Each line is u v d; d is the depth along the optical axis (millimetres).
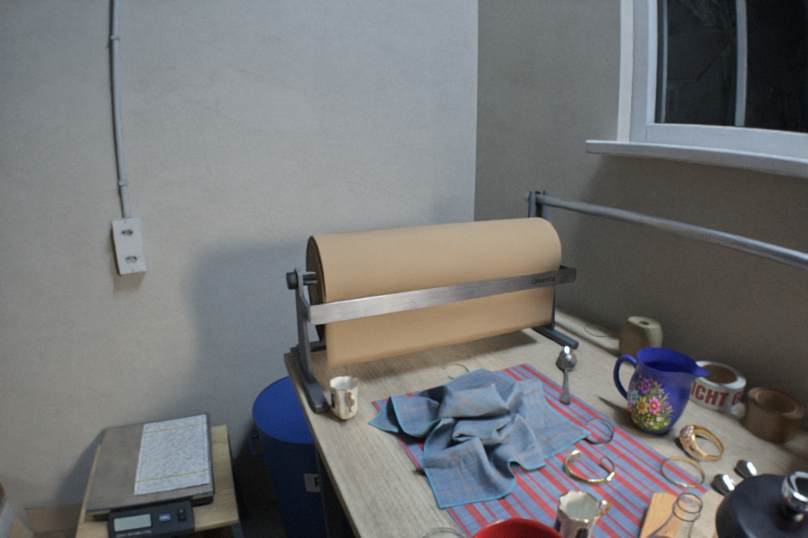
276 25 1124
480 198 1520
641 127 927
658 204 876
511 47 1235
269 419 1350
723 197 731
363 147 1338
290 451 1103
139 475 1013
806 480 225
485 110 1414
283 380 1403
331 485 991
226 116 1146
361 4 1199
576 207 939
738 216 708
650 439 621
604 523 470
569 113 1075
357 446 631
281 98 1194
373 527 483
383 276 737
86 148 1007
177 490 985
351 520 505
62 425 1161
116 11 914
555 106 1117
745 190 686
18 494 1130
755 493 258
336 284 705
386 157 1379
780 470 506
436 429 615
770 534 218
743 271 712
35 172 959
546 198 1029
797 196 592
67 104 949
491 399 623
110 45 953
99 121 1002
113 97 987
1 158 902
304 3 1134
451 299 787
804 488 219
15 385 1065
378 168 1378
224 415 1394
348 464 592
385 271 737
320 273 703
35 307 1048
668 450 591
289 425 1443
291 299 1383
